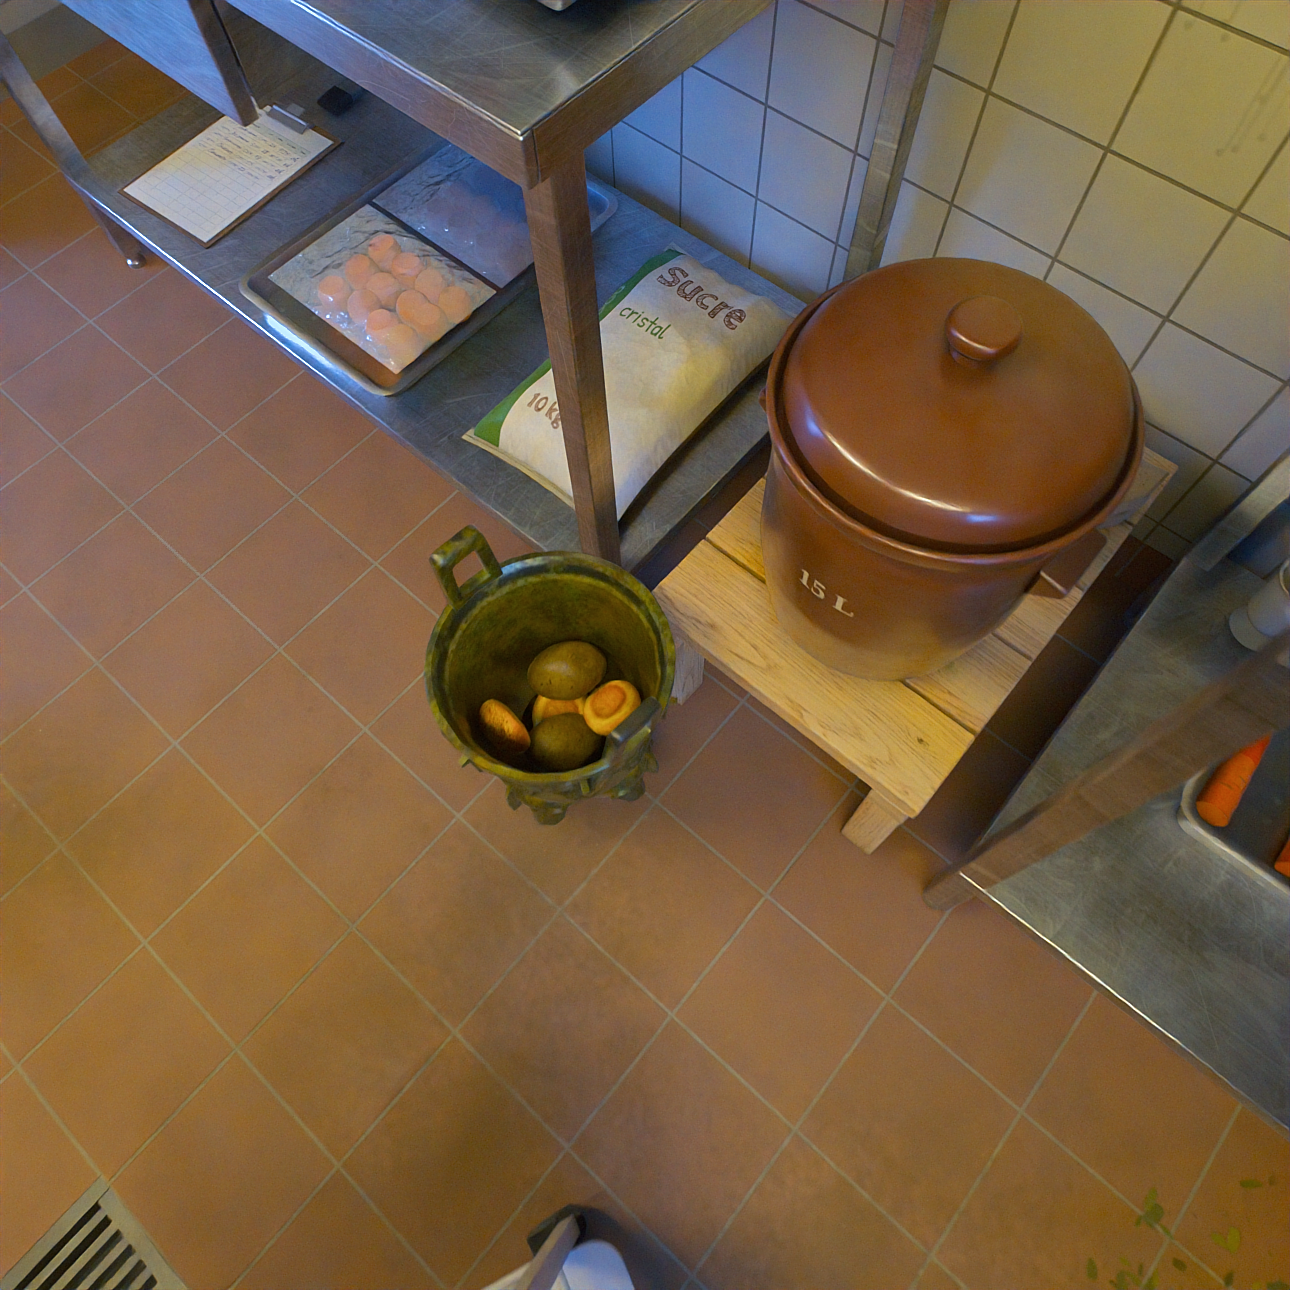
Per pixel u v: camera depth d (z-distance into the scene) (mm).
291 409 1624
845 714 1050
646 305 1313
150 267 1775
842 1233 1094
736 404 1362
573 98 603
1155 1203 1101
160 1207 1117
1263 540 1222
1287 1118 960
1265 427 1105
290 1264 1090
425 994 1213
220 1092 1169
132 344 1694
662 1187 1117
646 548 1262
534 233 716
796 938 1235
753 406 1360
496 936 1243
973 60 1029
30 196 1864
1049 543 745
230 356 1678
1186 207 986
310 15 651
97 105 1979
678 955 1228
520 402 1255
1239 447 1148
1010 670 1069
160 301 1737
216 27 805
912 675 1037
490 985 1217
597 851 1288
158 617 1455
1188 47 881
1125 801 722
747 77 1253
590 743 1097
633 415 1234
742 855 1282
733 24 686
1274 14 819
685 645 1182
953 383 742
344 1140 1144
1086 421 744
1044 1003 1196
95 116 1964
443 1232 1101
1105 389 760
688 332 1294
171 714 1386
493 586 1009
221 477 1566
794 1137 1136
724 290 1342
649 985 1213
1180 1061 1165
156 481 1565
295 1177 1128
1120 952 1032
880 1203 1106
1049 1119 1140
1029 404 738
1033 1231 1091
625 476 1230
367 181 1576
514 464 1286
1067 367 759
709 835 1295
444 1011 1204
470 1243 1096
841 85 1164
